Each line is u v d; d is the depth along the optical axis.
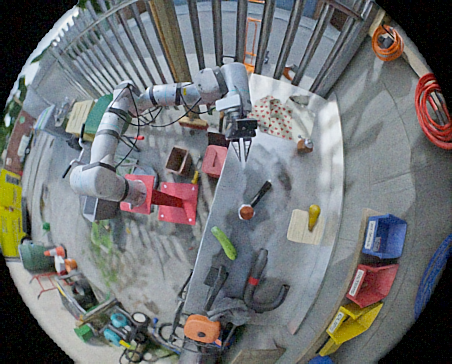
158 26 0.396
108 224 1.425
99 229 1.438
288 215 0.622
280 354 0.344
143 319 1.076
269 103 0.694
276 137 0.699
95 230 1.414
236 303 0.506
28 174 1.685
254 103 0.742
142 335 1.033
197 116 1.463
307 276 0.557
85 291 1.035
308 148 0.607
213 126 1.670
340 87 0.605
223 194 0.645
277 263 0.579
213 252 0.594
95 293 1.187
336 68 0.525
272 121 0.711
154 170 1.512
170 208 1.469
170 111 1.734
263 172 0.663
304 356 0.158
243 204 0.635
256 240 0.603
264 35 0.546
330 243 0.516
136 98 0.485
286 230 0.609
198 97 0.526
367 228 0.237
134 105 0.501
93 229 1.416
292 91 0.772
